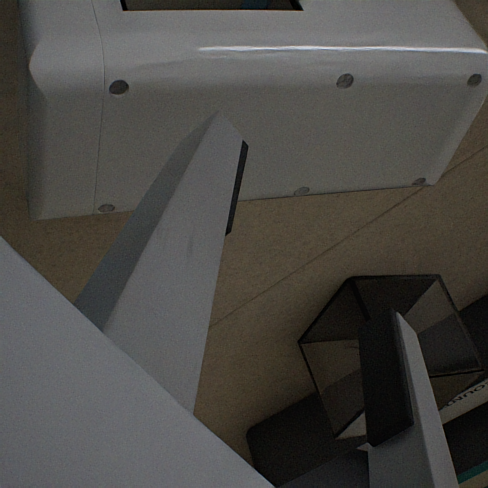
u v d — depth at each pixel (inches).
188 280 3.06
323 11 8.93
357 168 10.28
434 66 9.14
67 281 15.34
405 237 18.09
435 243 18.80
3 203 12.88
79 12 7.90
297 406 24.35
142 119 8.33
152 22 8.05
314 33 8.60
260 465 24.29
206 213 3.65
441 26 9.37
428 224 17.93
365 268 18.72
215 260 3.41
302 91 8.73
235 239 15.98
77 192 8.98
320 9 8.94
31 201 8.99
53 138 8.14
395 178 10.74
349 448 22.83
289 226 16.20
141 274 2.77
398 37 8.98
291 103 8.84
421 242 18.53
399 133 9.92
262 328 19.64
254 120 8.89
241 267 16.94
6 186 12.57
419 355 5.36
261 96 8.60
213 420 23.74
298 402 24.44
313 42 8.54
